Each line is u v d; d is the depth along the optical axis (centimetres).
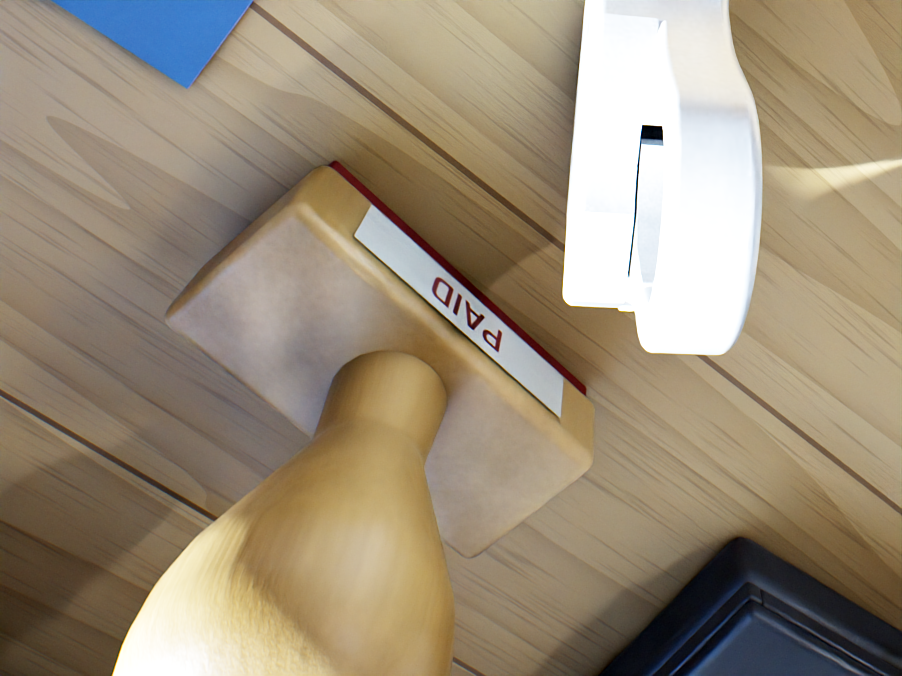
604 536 15.4
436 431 11.7
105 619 14.9
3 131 12.3
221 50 12.3
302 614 7.6
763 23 12.9
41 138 12.4
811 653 14.3
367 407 10.9
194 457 14.1
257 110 12.6
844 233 14.1
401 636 7.9
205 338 11.6
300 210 11.3
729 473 15.2
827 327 14.6
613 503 15.2
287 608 7.6
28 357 13.4
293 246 11.3
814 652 14.3
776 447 15.2
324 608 7.7
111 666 15.2
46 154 12.5
